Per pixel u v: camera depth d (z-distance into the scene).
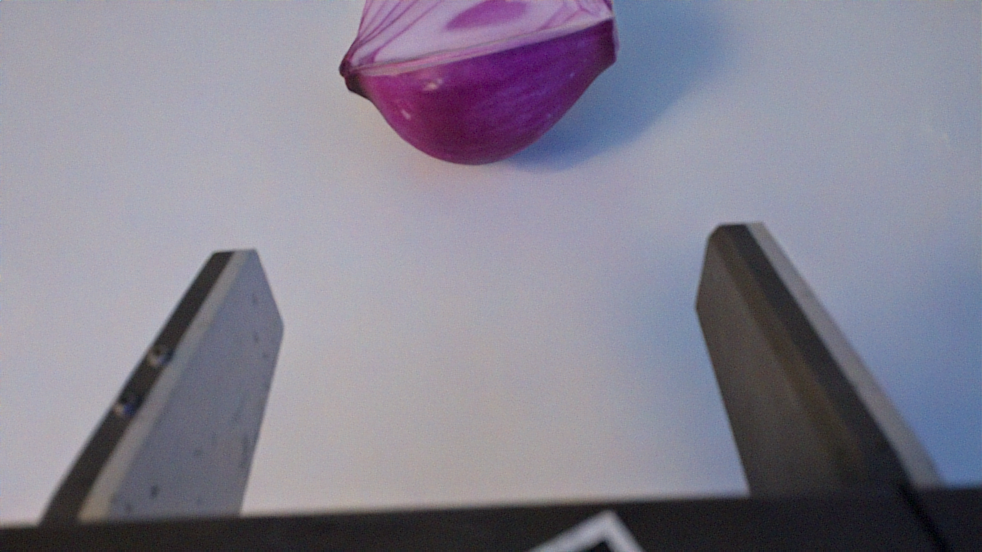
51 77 0.267
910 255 0.199
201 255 0.226
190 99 0.255
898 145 0.214
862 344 0.190
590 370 0.196
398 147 0.235
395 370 0.203
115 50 0.269
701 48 0.237
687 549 0.052
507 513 0.055
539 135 0.197
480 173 0.227
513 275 0.211
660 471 0.183
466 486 0.187
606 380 0.194
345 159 0.236
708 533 0.053
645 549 0.052
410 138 0.195
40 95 0.264
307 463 0.194
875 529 0.052
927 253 0.199
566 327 0.202
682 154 0.221
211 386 0.096
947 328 0.189
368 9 0.200
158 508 0.080
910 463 0.069
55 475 0.202
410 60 0.191
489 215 0.220
